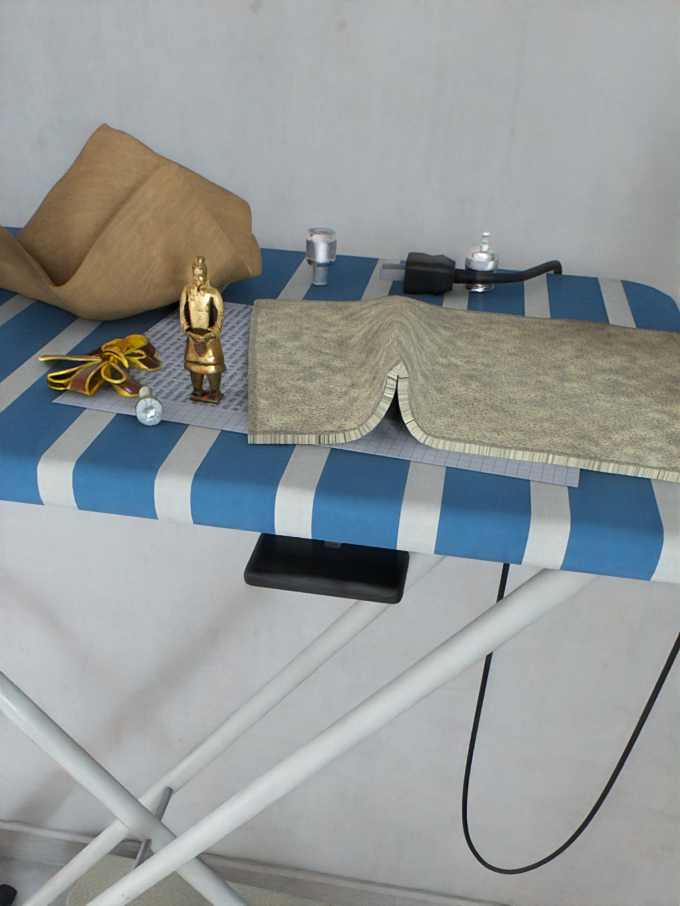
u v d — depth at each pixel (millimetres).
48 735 709
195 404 388
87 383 383
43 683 1037
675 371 431
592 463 351
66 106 625
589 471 353
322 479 339
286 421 367
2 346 435
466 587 839
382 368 371
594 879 1098
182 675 987
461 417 377
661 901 1104
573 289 547
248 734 1033
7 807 1221
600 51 551
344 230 647
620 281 565
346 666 934
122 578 908
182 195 439
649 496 338
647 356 446
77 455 347
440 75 574
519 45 557
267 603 896
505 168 603
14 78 619
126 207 430
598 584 811
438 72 573
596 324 480
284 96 598
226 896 825
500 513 325
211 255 462
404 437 370
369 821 1101
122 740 1081
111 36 592
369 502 329
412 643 897
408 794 1053
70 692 1039
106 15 585
